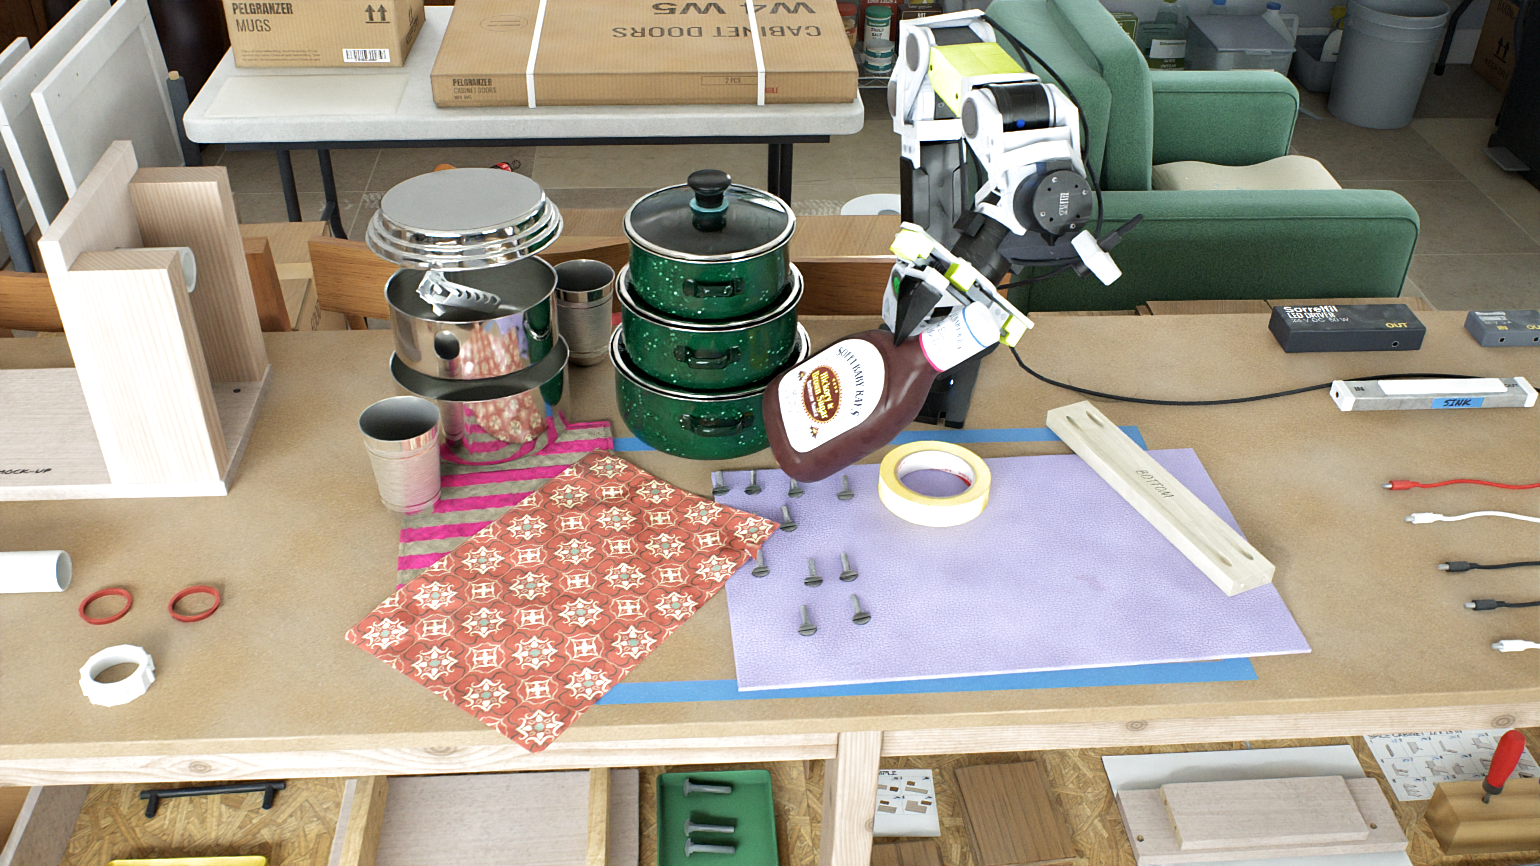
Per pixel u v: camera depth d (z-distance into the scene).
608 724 1.177
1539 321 1.705
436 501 1.386
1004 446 1.511
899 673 1.226
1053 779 2.032
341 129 2.498
